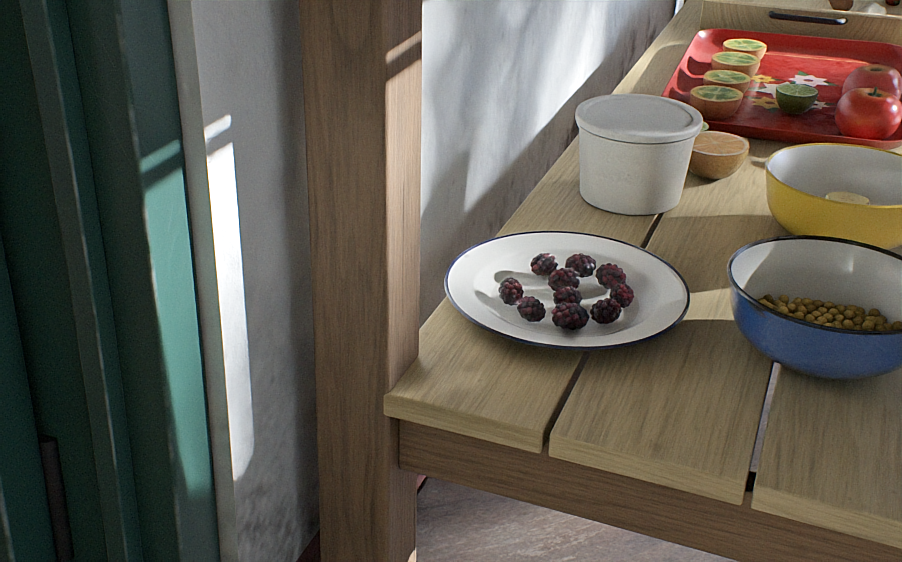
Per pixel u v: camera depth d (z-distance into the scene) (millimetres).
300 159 762
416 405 779
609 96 1114
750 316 800
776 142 1255
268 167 721
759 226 1054
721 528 754
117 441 695
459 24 1013
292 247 775
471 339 854
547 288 928
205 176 656
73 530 766
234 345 723
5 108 625
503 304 901
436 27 960
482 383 799
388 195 714
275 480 823
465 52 1043
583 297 916
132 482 720
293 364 813
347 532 857
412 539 904
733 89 1315
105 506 719
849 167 1071
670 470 726
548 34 1309
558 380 806
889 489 711
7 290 671
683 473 724
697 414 774
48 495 746
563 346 814
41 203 647
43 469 737
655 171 1042
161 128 623
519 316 884
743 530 748
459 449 806
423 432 811
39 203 647
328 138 709
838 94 1402
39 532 746
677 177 1061
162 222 640
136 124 601
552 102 1389
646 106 1095
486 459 801
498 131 1192
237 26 656
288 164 747
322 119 704
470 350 839
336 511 852
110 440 691
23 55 605
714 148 1137
